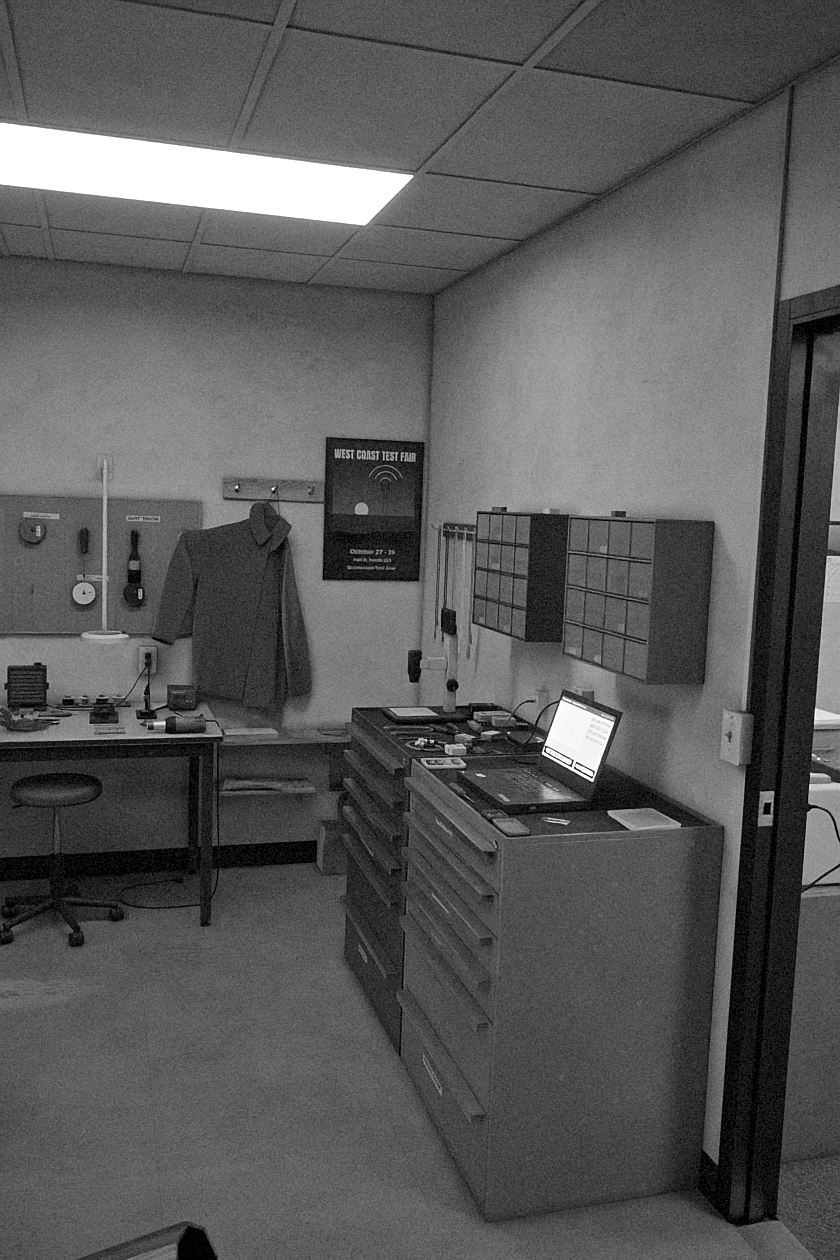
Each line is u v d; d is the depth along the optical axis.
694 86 2.358
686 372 2.744
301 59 2.290
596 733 2.770
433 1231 2.469
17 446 4.402
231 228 3.754
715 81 2.326
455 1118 2.730
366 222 3.572
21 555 4.435
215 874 4.750
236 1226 2.461
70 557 4.490
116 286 4.441
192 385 4.572
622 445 3.078
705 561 2.618
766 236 2.417
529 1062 2.488
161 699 4.683
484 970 2.531
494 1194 2.501
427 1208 2.549
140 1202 2.532
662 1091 2.601
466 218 3.507
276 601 4.699
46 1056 3.170
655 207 2.901
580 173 2.998
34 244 4.108
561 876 2.457
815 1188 2.680
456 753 3.221
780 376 2.356
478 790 2.788
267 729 4.740
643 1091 2.585
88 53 2.298
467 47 2.202
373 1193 2.597
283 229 3.742
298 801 4.907
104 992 3.590
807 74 2.261
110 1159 2.692
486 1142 2.512
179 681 4.696
